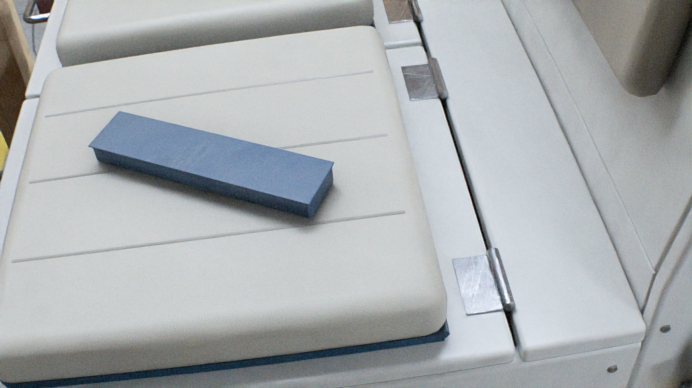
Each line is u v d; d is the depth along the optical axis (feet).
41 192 1.972
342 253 1.782
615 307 1.814
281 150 1.930
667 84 1.650
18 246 1.846
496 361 1.767
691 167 1.564
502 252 1.950
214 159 1.922
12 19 3.737
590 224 1.996
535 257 1.933
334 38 2.354
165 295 1.724
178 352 1.685
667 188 1.660
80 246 1.836
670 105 1.640
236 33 2.527
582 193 2.071
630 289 1.850
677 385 1.977
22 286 1.759
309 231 1.832
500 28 2.606
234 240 1.825
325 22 2.542
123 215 1.899
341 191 1.915
